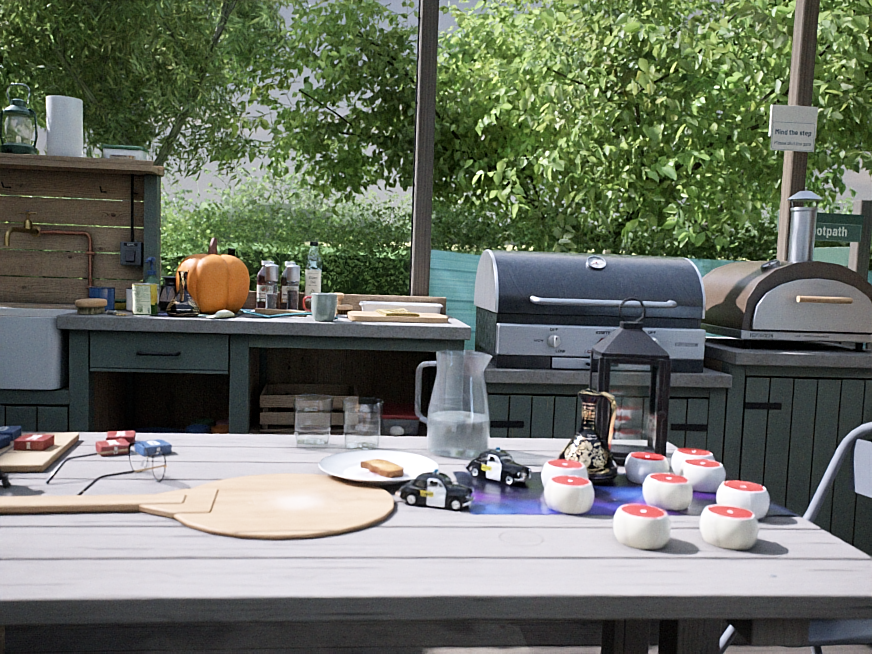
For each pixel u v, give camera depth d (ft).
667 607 2.943
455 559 3.206
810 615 2.999
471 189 54.475
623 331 4.938
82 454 4.675
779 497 9.259
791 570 3.230
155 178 9.919
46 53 50.653
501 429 8.880
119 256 10.118
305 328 8.468
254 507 3.701
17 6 45.845
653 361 4.805
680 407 9.058
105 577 2.914
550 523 3.704
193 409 10.370
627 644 4.683
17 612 2.721
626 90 32.313
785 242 11.181
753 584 3.067
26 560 3.052
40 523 3.469
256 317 8.882
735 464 9.194
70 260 10.066
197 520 3.492
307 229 40.964
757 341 10.492
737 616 2.972
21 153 9.515
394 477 4.311
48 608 2.729
